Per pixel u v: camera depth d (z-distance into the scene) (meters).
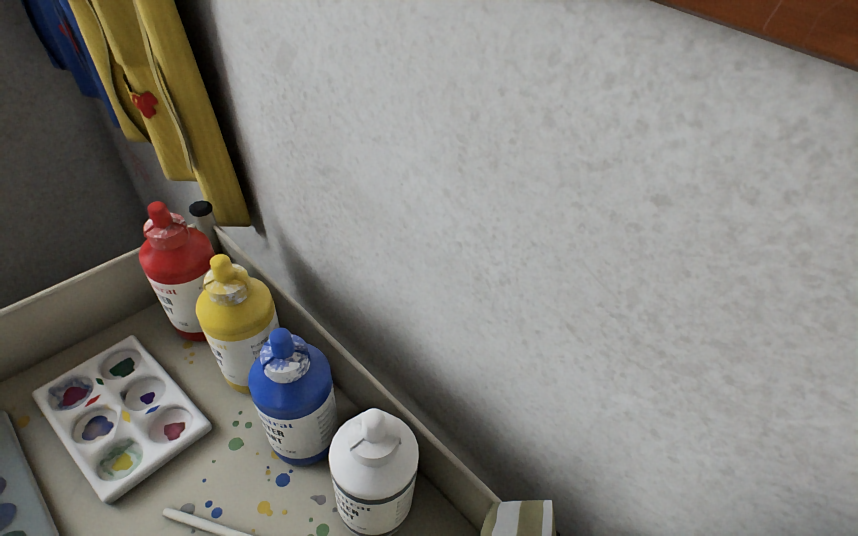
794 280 0.175
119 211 0.988
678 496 0.279
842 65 0.126
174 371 0.462
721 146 0.170
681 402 0.242
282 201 0.472
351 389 0.438
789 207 0.165
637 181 0.199
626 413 0.274
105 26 0.450
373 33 0.265
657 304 0.222
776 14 0.128
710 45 0.157
